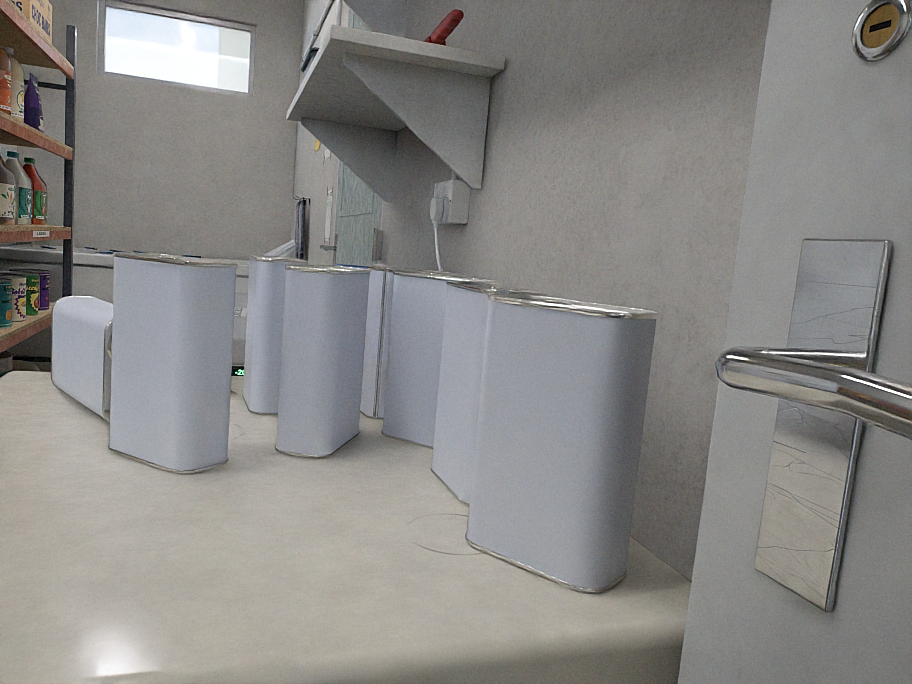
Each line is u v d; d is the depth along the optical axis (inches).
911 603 10.20
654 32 27.78
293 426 25.67
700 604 14.36
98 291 143.15
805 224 12.23
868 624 10.82
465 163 45.05
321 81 50.17
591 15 32.77
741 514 13.39
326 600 15.74
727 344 13.92
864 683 10.85
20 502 19.57
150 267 22.76
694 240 24.85
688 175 25.33
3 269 137.26
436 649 14.32
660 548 25.96
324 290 24.92
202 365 22.70
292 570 17.01
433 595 16.40
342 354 26.20
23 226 103.14
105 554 16.98
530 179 38.60
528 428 17.90
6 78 101.90
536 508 17.84
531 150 38.64
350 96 54.51
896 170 10.67
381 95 42.74
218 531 18.83
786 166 12.68
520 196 39.82
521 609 16.11
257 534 18.86
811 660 11.78
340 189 104.11
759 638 12.86
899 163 10.63
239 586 16.02
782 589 12.41
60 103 161.22
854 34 11.39
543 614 15.97
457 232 50.42
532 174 38.37
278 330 30.79
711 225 24.01
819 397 8.82
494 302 18.44
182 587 15.75
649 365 17.39
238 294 67.41
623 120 29.69
